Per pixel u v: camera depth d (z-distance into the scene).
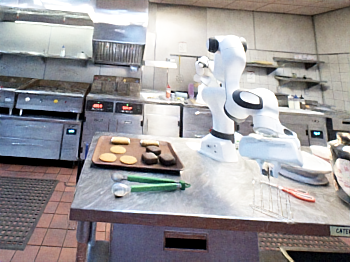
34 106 2.615
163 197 0.740
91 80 3.491
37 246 1.445
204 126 2.596
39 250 1.416
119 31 3.071
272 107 0.784
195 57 3.632
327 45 3.571
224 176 0.922
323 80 3.587
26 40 3.597
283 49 3.737
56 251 1.419
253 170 1.000
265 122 0.751
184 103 2.714
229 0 3.420
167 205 0.698
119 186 0.728
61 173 2.394
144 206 0.684
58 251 1.420
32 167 2.473
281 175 0.972
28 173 2.339
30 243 1.464
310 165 0.949
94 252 1.145
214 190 0.808
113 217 0.652
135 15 3.135
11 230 1.554
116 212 0.655
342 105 3.255
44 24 3.639
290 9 3.643
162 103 2.669
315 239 1.698
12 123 2.521
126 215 0.654
